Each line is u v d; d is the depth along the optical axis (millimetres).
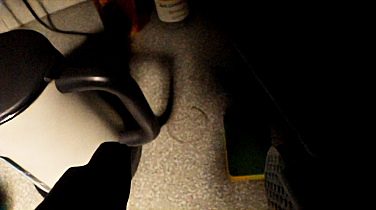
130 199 378
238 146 370
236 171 352
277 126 415
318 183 78
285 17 719
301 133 400
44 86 229
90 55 539
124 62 518
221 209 358
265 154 360
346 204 68
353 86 632
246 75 472
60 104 250
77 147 287
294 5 696
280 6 680
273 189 102
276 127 414
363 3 699
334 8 763
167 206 368
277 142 401
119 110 436
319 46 709
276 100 435
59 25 604
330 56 685
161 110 452
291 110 424
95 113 307
